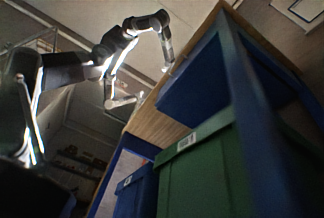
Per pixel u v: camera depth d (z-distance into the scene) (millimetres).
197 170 451
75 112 4692
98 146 4996
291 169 164
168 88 784
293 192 141
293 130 439
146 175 721
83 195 4106
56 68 775
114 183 1883
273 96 710
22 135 514
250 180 174
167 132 1285
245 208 294
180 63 837
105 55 974
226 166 372
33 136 506
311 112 598
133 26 1031
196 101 804
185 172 494
